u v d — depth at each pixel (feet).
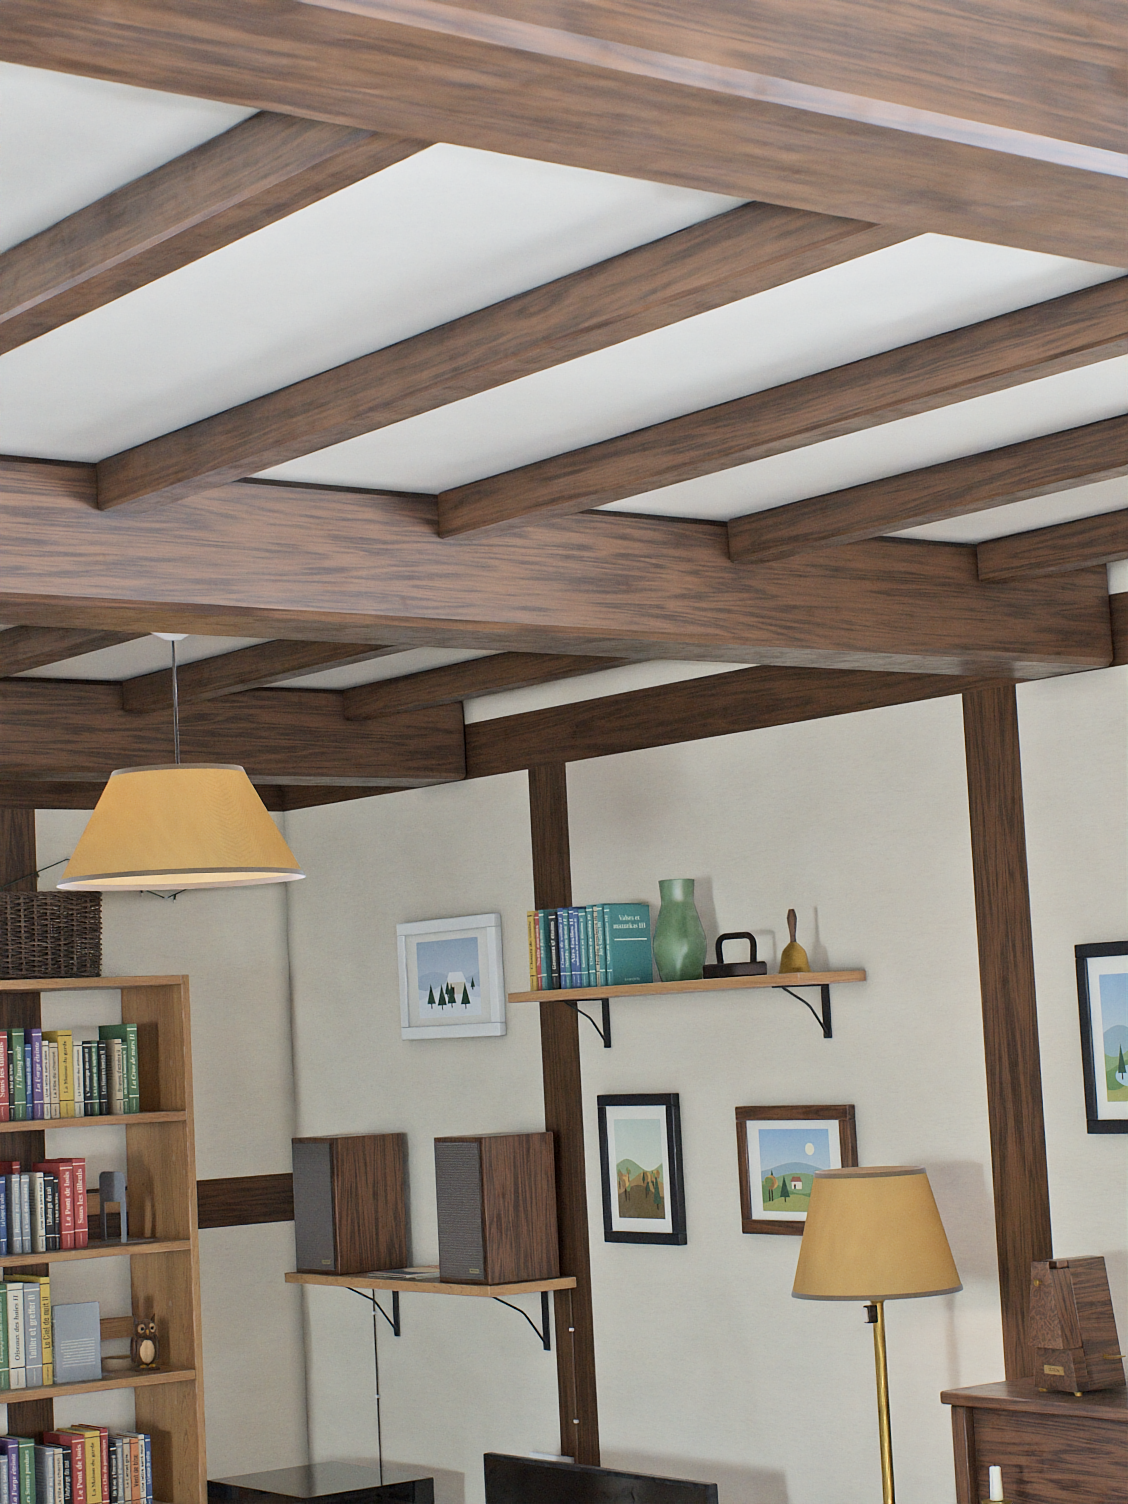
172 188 8.454
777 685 19.081
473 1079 21.769
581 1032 20.713
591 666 18.888
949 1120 17.732
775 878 19.067
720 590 14.891
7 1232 21.330
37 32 5.565
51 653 17.036
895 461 13.633
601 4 5.882
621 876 20.379
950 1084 17.732
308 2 5.480
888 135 6.478
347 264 9.726
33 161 8.447
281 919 23.915
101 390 11.381
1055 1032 17.045
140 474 12.377
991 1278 17.422
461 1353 21.822
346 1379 23.085
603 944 19.705
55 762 19.755
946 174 6.800
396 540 13.668
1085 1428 15.643
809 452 13.316
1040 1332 16.042
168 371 11.120
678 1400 19.760
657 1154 19.909
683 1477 19.701
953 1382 17.660
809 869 18.801
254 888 23.788
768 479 13.925
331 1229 21.936
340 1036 23.257
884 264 10.070
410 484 13.606
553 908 21.002
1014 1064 17.298
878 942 18.268
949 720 17.802
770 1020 19.078
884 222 7.182
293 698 20.995
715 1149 19.500
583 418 12.339
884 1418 16.888
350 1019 23.144
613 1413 20.330
